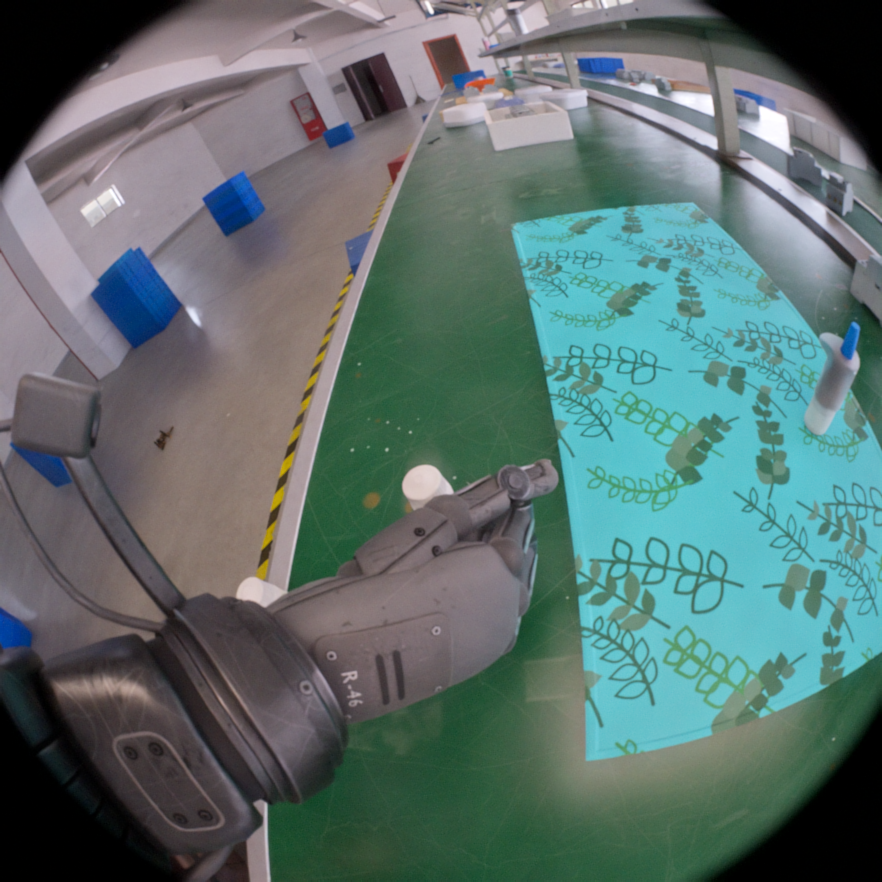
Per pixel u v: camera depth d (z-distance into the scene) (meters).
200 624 0.076
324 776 0.071
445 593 0.115
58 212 4.968
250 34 3.897
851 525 0.163
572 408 0.295
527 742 0.176
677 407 0.266
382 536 0.126
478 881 0.123
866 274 0.218
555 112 0.684
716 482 0.224
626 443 0.264
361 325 0.456
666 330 0.311
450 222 0.565
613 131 0.729
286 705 0.071
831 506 0.178
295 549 0.300
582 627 0.206
